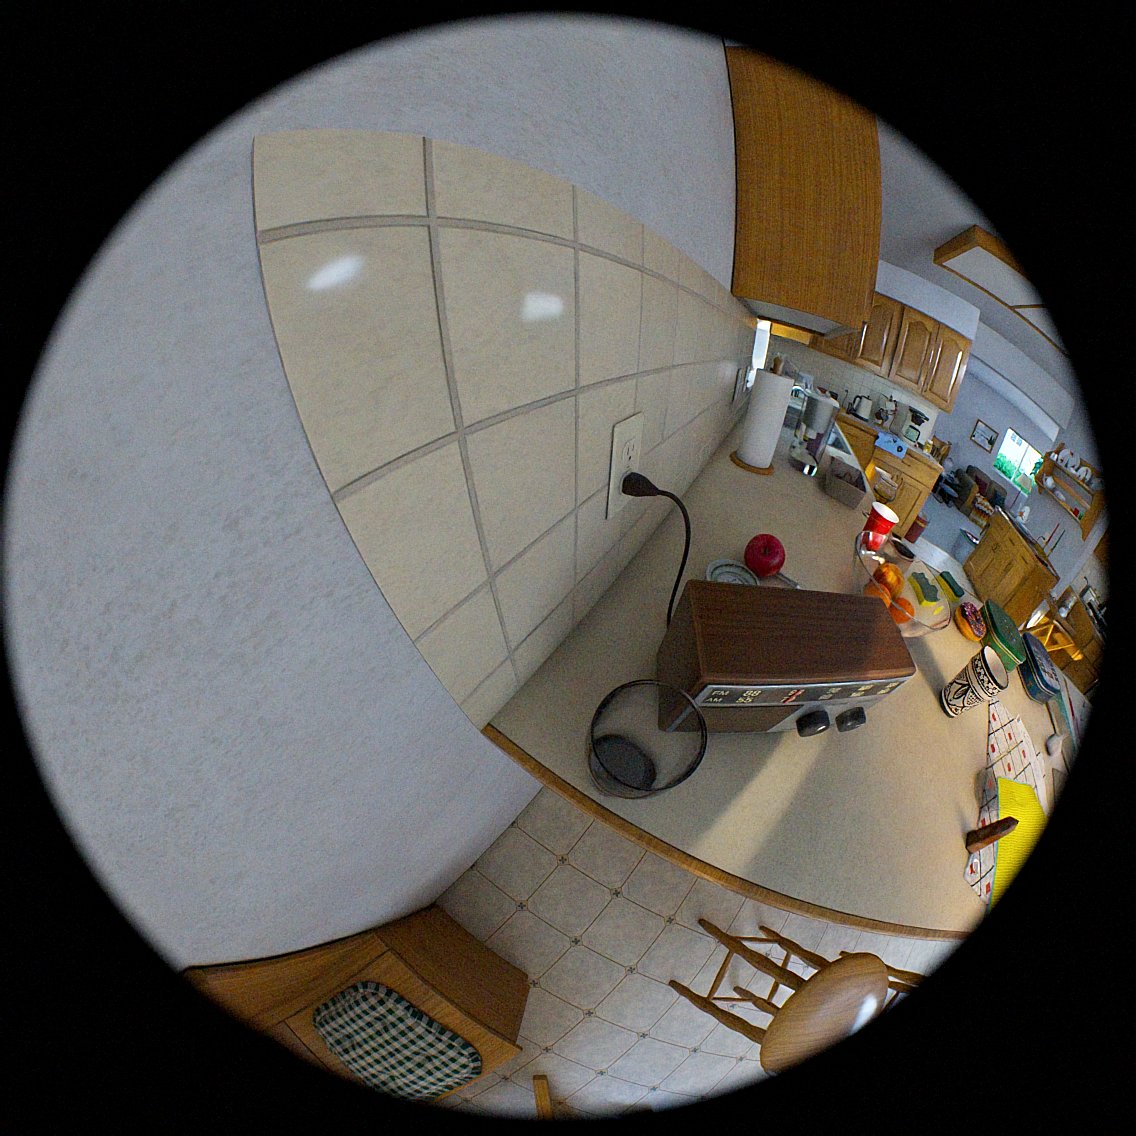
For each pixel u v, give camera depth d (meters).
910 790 0.176
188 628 0.073
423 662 0.215
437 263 0.092
